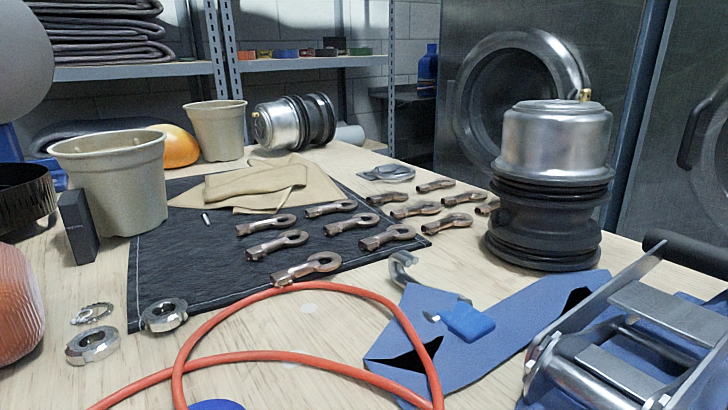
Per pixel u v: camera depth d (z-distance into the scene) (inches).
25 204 14.36
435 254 13.10
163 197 15.17
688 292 10.87
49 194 15.41
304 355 8.65
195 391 8.05
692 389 6.32
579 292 10.77
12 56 17.68
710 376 6.99
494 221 13.06
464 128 68.96
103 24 52.10
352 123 97.53
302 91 87.73
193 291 11.11
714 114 40.42
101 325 10.04
